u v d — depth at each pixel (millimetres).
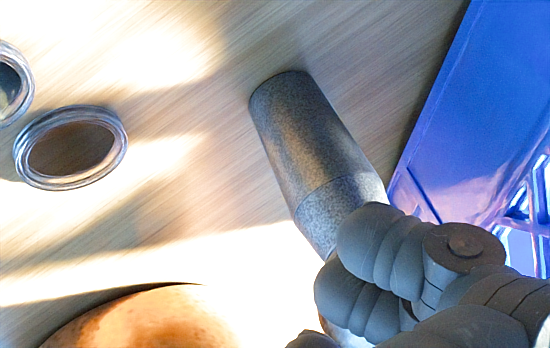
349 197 364
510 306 112
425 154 467
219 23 366
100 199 428
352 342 338
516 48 384
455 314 113
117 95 377
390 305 170
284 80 403
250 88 407
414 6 406
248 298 568
